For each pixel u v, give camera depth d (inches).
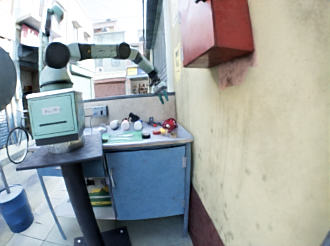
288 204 7.53
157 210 32.77
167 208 32.96
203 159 26.61
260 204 10.84
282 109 8.59
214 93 20.58
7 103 36.45
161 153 30.16
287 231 7.07
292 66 7.13
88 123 47.61
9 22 83.80
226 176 17.93
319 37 4.55
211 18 10.36
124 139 30.98
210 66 19.88
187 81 33.91
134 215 32.40
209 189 23.76
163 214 33.20
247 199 13.00
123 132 37.13
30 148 26.15
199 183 29.11
